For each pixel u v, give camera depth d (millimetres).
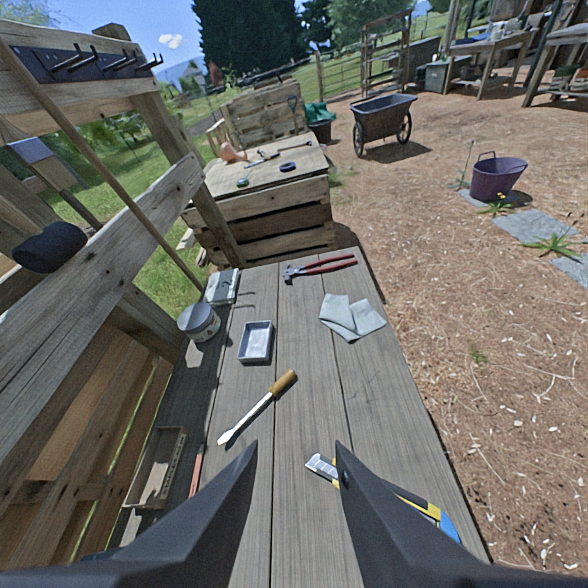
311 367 519
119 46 732
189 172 1027
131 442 721
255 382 524
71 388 553
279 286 738
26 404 366
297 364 532
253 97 2806
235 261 1517
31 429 468
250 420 468
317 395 473
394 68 8065
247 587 315
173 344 747
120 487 668
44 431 491
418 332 1388
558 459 888
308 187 1332
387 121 3300
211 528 56
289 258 1728
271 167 1513
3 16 6641
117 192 592
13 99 425
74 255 444
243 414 480
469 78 4861
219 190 1424
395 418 413
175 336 764
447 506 325
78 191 7519
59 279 444
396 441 390
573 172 2150
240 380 537
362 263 724
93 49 514
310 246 1651
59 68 495
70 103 534
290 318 634
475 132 3374
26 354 377
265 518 360
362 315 580
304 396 477
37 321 399
